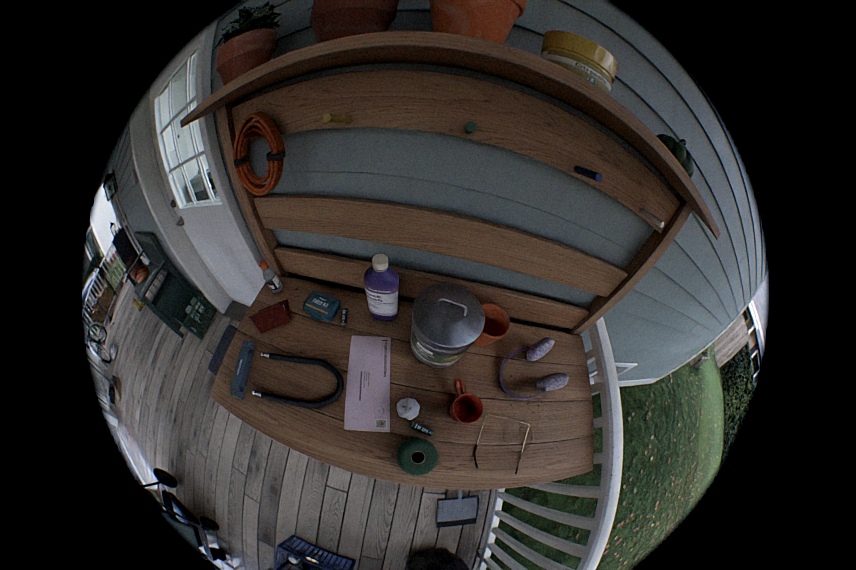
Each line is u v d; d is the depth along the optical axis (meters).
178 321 0.934
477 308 0.441
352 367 0.480
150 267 0.902
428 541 0.627
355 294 0.613
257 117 0.204
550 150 0.251
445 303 0.431
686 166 0.091
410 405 0.409
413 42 0.101
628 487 0.652
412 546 0.594
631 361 0.883
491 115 0.233
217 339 1.165
